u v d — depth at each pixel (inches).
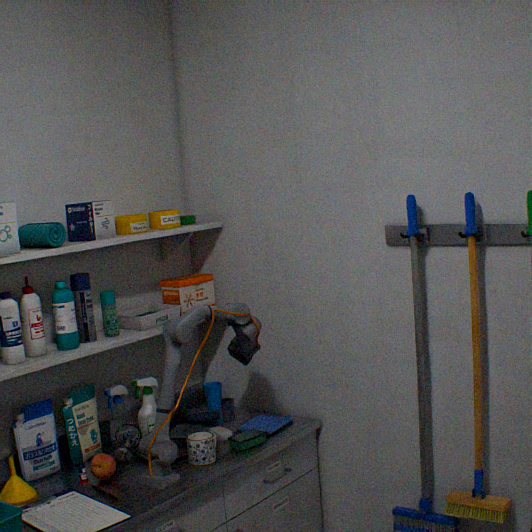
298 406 106.75
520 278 84.34
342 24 93.49
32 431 88.37
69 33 96.15
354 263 97.75
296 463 101.31
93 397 96.50
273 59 100.72
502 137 83.20
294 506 101.07
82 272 98.83
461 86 85.24
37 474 88.35
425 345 93.11
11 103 89.46
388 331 96.09
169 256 109.29
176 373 86.77
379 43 90.79
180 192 113.32
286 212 103.15
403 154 91.20
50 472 89.73
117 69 103.00
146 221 100.31
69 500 81.78
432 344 92.50
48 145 94.14
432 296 91.60
